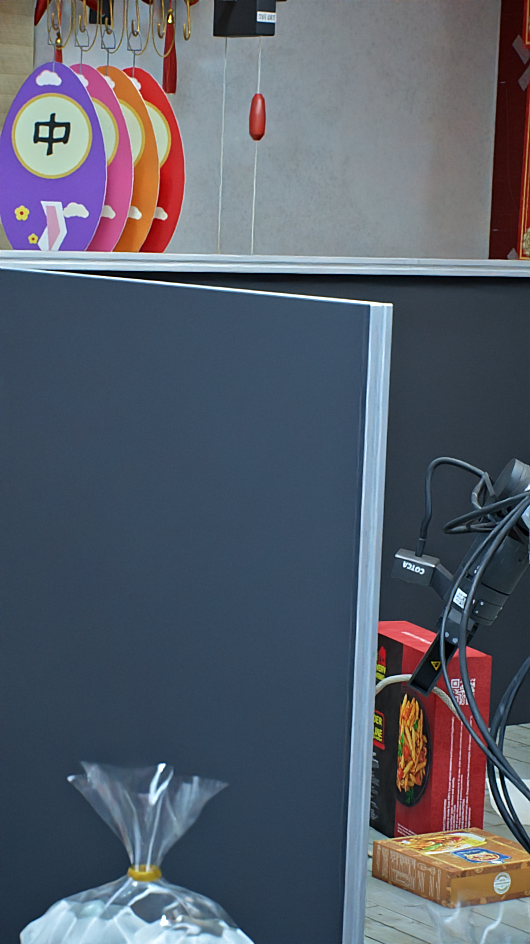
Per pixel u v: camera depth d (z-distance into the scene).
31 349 2.209
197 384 2.002
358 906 1.886
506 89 4.237
